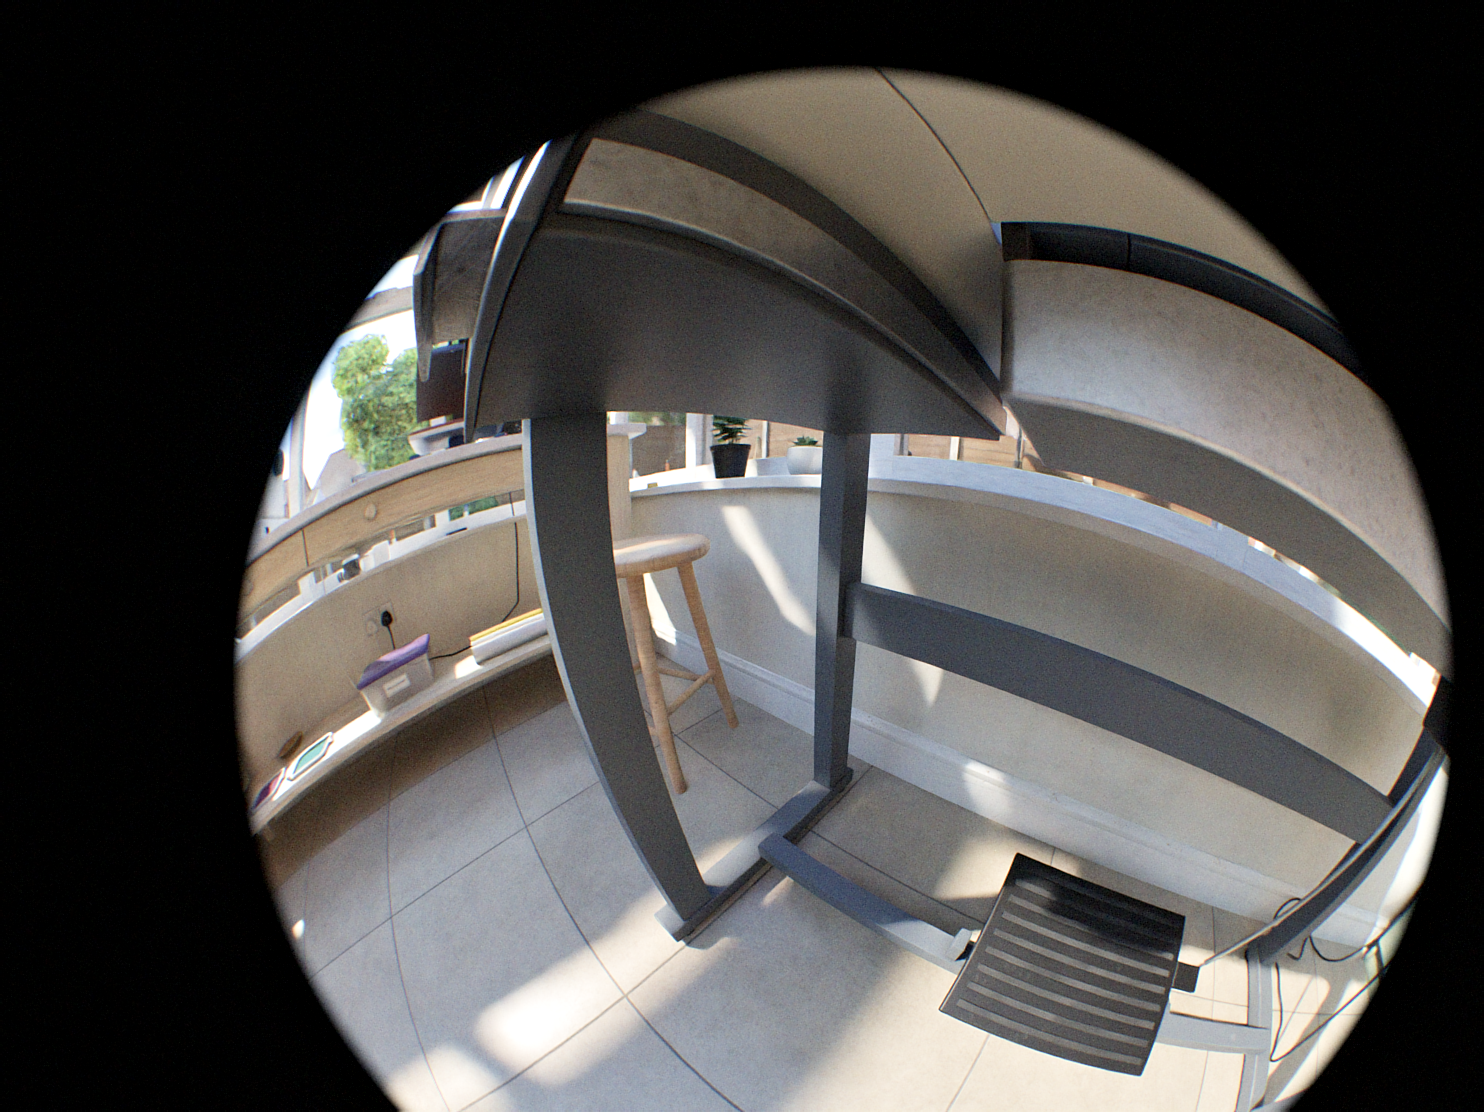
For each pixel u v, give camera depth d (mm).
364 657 499
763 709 1006
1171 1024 221
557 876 484
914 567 613
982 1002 302
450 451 373
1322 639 212
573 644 230
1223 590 320
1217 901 411
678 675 874
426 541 685
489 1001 236
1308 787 191
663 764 786
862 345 106
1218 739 280
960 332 150
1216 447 67
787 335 96
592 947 394
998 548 516
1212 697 377
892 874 592
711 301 64
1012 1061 291
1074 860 596
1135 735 352
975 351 174
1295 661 258
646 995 354
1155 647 419
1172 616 387
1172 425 74
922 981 420
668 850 381
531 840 531
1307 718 255
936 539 569
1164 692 314
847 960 451
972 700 648
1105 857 565
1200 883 436
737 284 57
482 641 728
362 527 248
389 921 217
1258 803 343
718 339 94
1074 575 462
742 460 791
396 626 609
